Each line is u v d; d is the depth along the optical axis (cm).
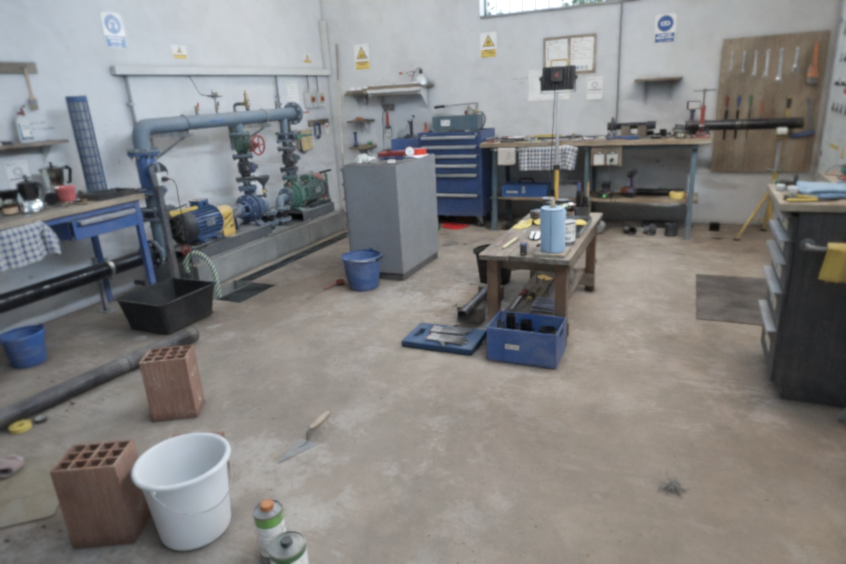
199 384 270.4
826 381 238.4
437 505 197.5
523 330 291.8
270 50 581.8
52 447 246.1
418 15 607.6
